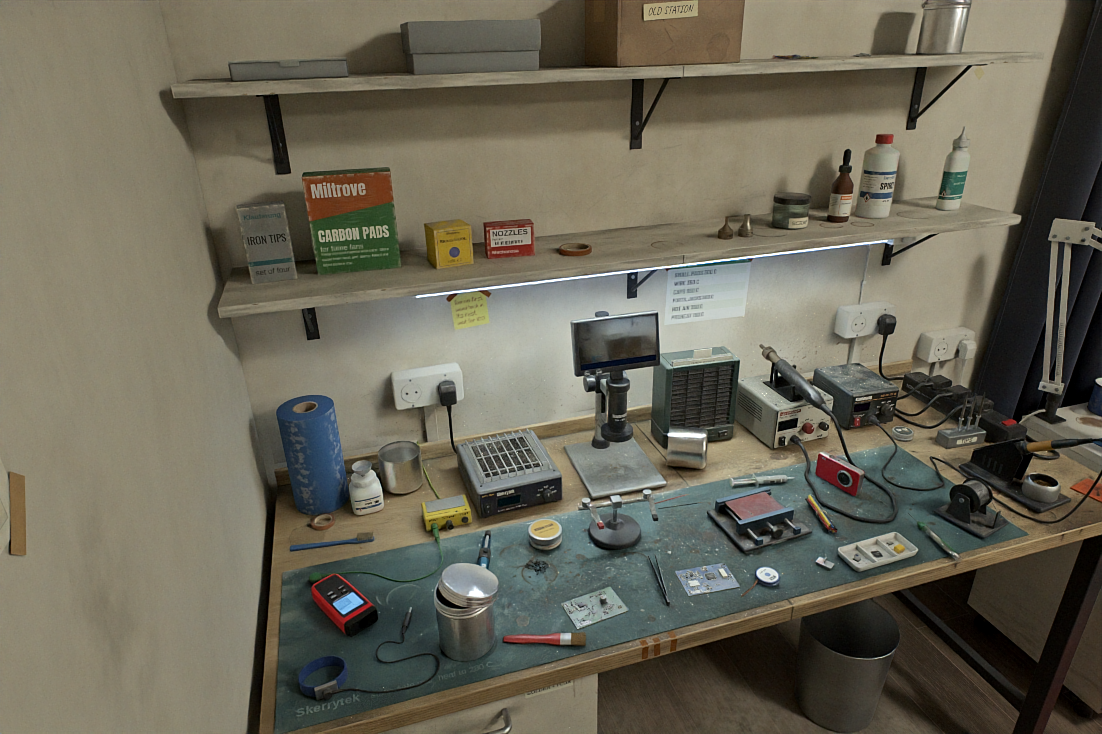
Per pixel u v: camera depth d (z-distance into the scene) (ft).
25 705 1.350
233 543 3.430
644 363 4.494
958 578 7.410
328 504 4.443
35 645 1.421
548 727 3.562
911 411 5.489
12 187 1.627
